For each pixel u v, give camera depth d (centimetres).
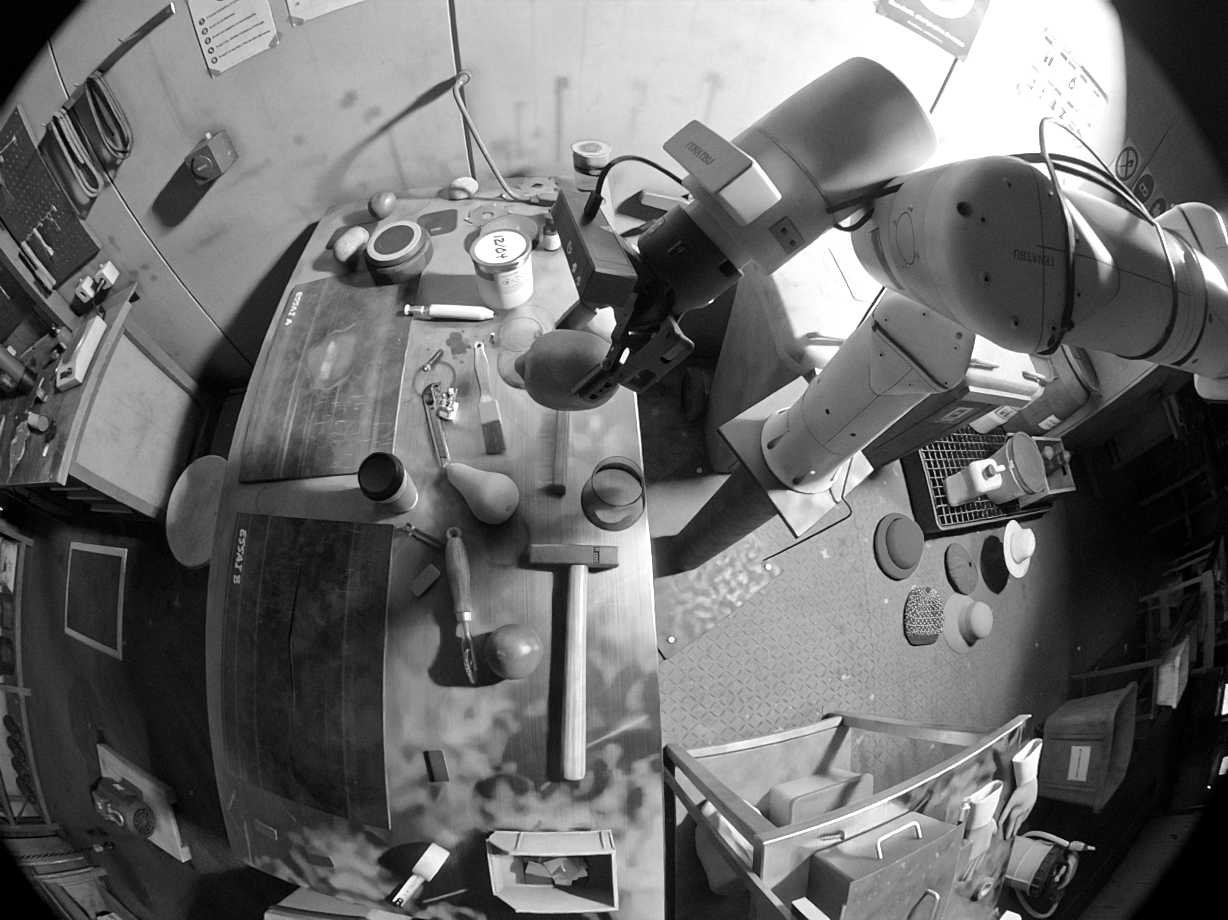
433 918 38.2
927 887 29.4
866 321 42.4
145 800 80.9
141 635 120.1
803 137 20.4
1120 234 7.6
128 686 108.4
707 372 180.2
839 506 161.7
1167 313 6.9
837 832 45.5
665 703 133.8
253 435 63.7
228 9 25.4
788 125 20.7
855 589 149.6
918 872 31.0
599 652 56.1
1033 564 154.8
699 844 98.1
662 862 44.7
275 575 55.6
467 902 40.3
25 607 99.3
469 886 41.5
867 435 51.9
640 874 43.9
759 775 113.3
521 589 58.7
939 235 13.4
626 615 58.1
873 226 22.5
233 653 50.1
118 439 93.1
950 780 47.0
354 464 62.8
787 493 68.5
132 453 101.4
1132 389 92.2
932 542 157.6
